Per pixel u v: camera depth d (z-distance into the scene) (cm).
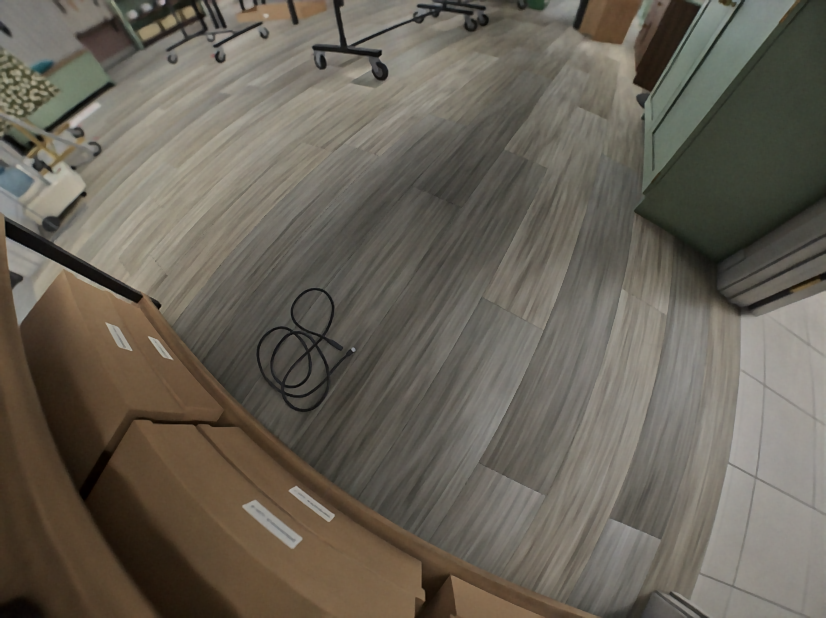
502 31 163.7
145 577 17.6
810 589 27.6
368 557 32.2
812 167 35.5
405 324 66.5
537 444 53.8
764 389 53.4
